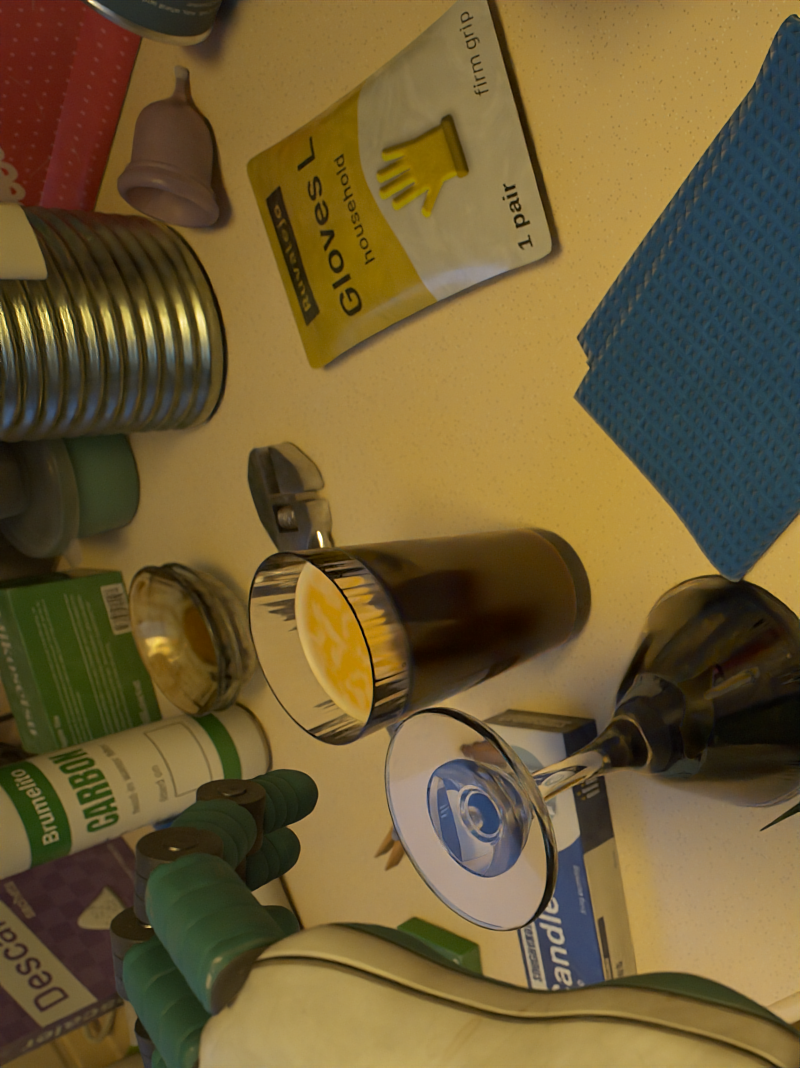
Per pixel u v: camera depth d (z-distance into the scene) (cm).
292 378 55.9
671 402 41.3
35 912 80.5
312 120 47.3
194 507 65.4
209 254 56.5
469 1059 16.2
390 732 59.7
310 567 41.4
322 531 57.6
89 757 60.8
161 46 53.3
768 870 47.9
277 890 72.6
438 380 49.8
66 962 79.5
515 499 49.5
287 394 56.6
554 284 44.1
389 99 43.5
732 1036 16.3
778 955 49.3
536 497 48.7
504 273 45.5
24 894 80.9
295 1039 16.4
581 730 50.3
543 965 55.9
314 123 46.9
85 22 53.2
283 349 55.6
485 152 42.1
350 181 45.8
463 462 50.6
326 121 46.1
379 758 62.7
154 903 19.4
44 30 52.8
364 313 48.7
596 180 41.4
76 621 71.2
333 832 68.5
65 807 58.8
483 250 43.7
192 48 52.1
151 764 62.8
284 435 57.9
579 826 50.8
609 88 39.7
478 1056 16.3
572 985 55.0
